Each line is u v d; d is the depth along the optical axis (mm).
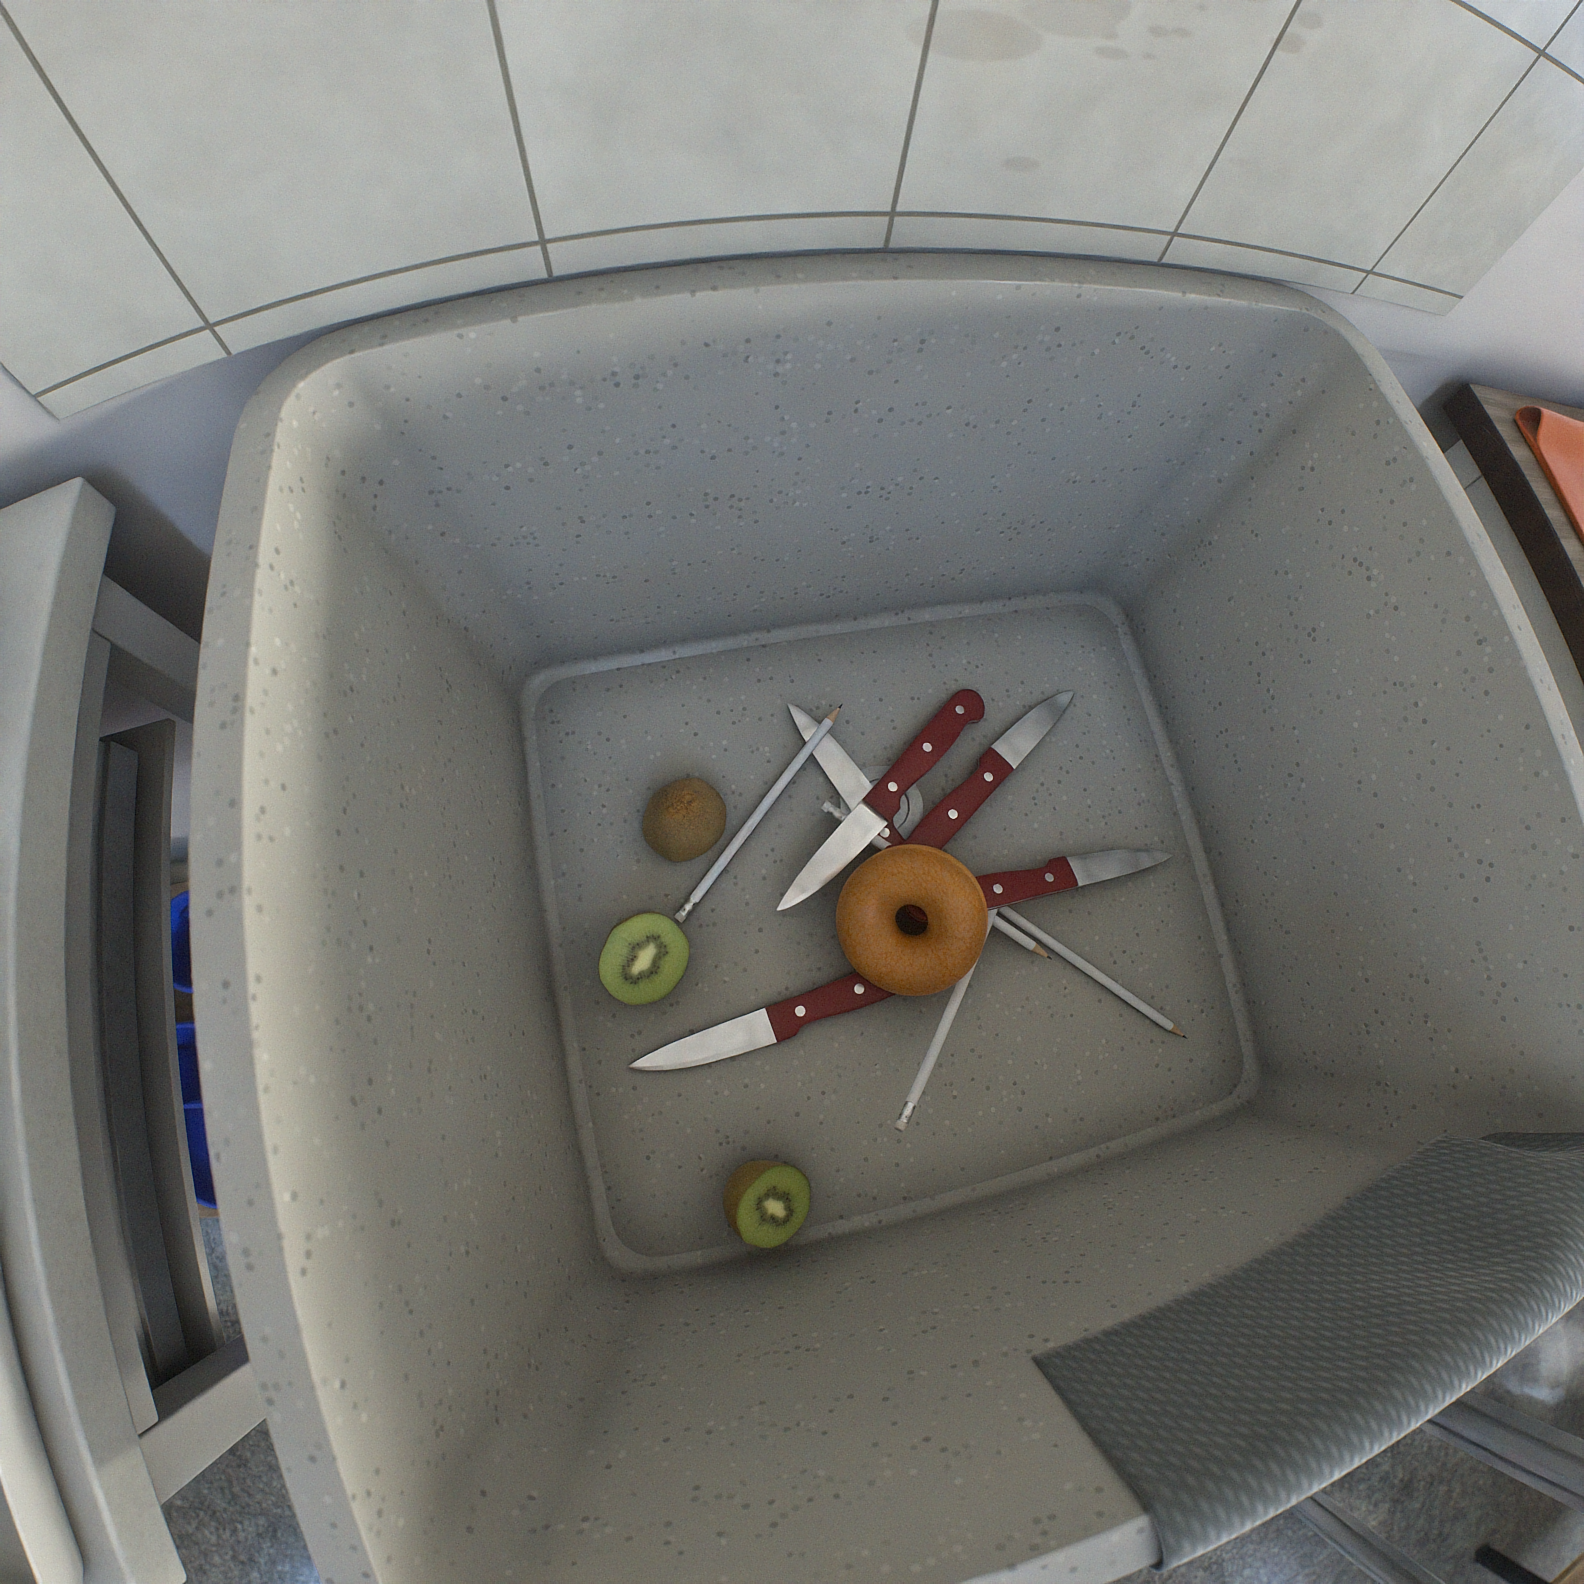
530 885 441
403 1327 202
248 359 247
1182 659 488
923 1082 389
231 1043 176
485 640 429
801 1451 226
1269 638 406
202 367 241
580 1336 319
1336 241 272
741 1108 434
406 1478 170
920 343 305
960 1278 335
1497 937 280
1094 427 374
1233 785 459
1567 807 239
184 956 742
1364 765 353
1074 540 479
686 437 334
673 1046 435
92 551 255
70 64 108
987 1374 252
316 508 258
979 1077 449
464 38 155
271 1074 181
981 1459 203
